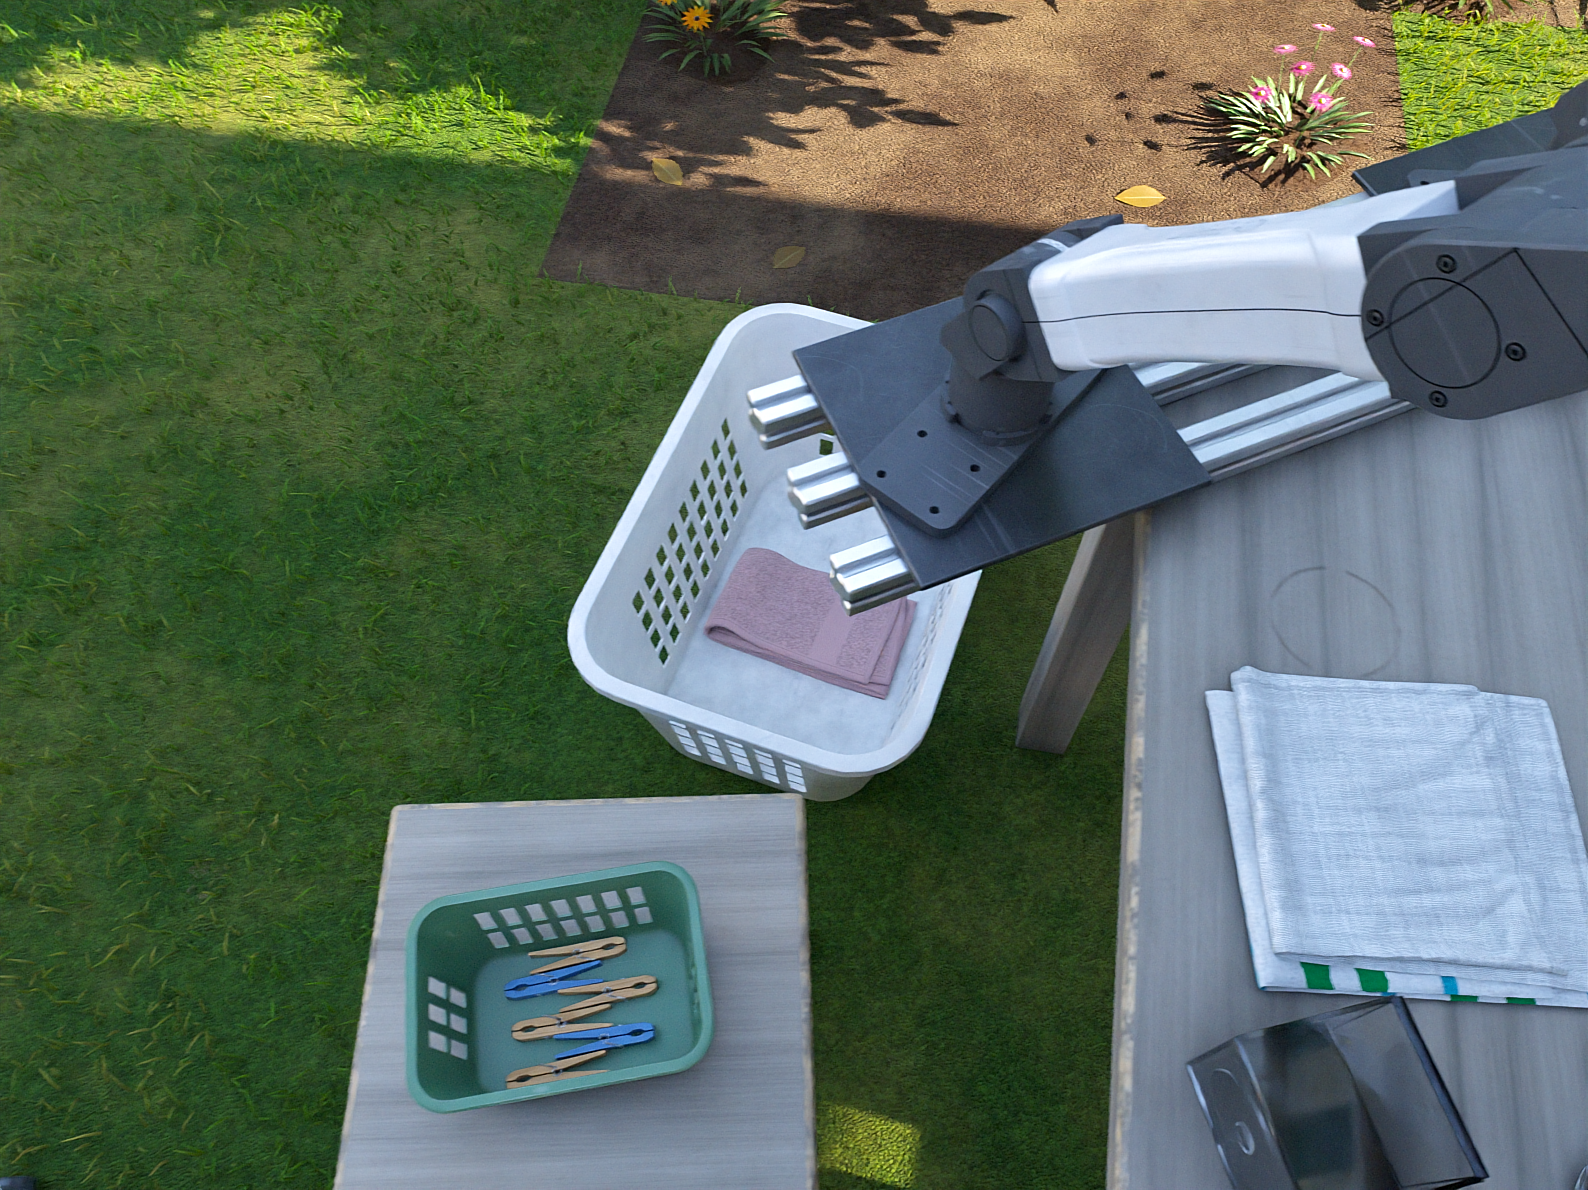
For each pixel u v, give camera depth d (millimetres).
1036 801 1413
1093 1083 1252
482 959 873
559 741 1460
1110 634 1171
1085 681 1266
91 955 1333
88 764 1452
